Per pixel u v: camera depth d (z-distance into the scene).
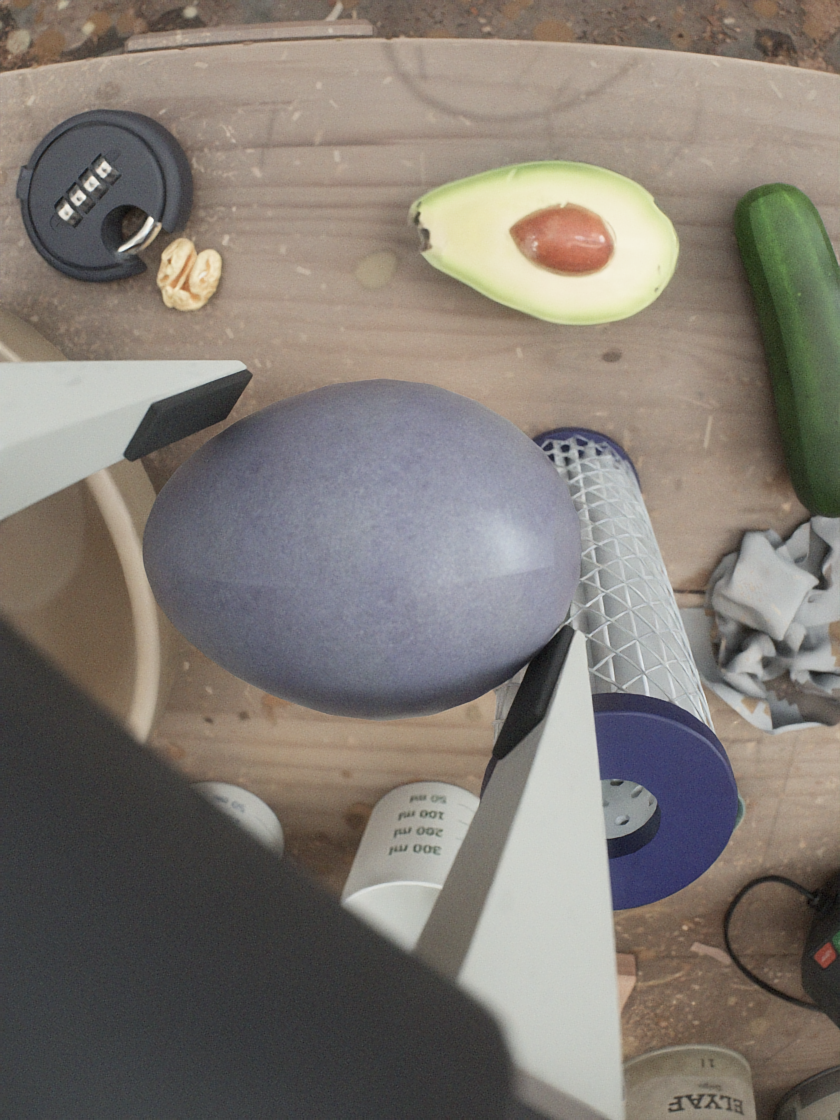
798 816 0.518
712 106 0.383
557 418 0.447
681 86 0.382
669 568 0.469
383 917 0.520
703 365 0.429
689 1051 0.596
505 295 0.391
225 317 0.445
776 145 0.386
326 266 0.431
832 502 0.390
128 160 0.395
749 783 0.512
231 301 0.442
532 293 0.389
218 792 0.539
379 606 0.141
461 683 0.152
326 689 0.152
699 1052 0.593
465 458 0.146
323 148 0.410
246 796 0.544
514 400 0.446
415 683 0.149
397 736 0.524
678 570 0.469
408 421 0.148
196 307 0.436
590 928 0.102
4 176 0.428
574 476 0.406
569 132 0.396
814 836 0.522
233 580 0.148
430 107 0.398
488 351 0.438
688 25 1.083
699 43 1.091
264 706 0.526
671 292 0.418
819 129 0.380
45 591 0.503
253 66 0.398
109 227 0.418
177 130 0.413
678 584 0.471
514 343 0.436
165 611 0.168
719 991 0.578
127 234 0.434
